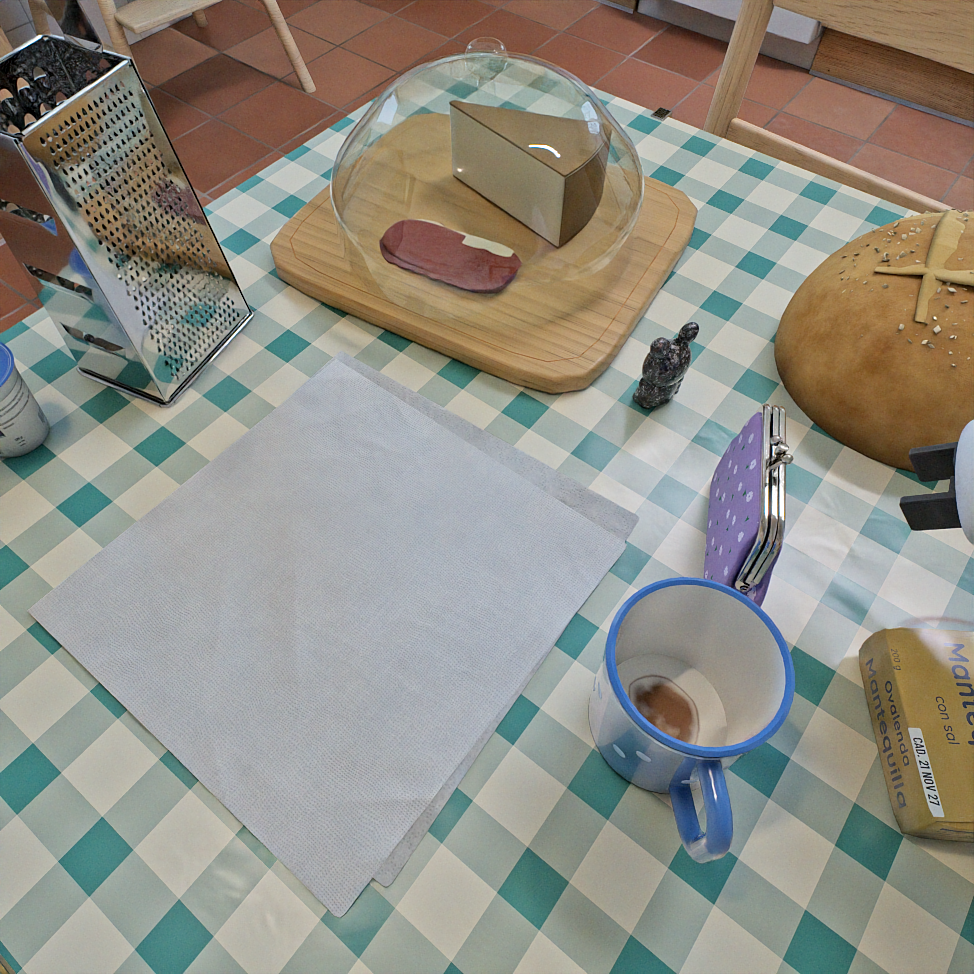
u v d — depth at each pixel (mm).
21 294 1668
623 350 549
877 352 457
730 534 396
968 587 442
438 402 521
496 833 367
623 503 474
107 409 518
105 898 353
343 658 415
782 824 370
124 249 441
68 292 454
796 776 382
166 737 392
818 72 2162
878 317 457
